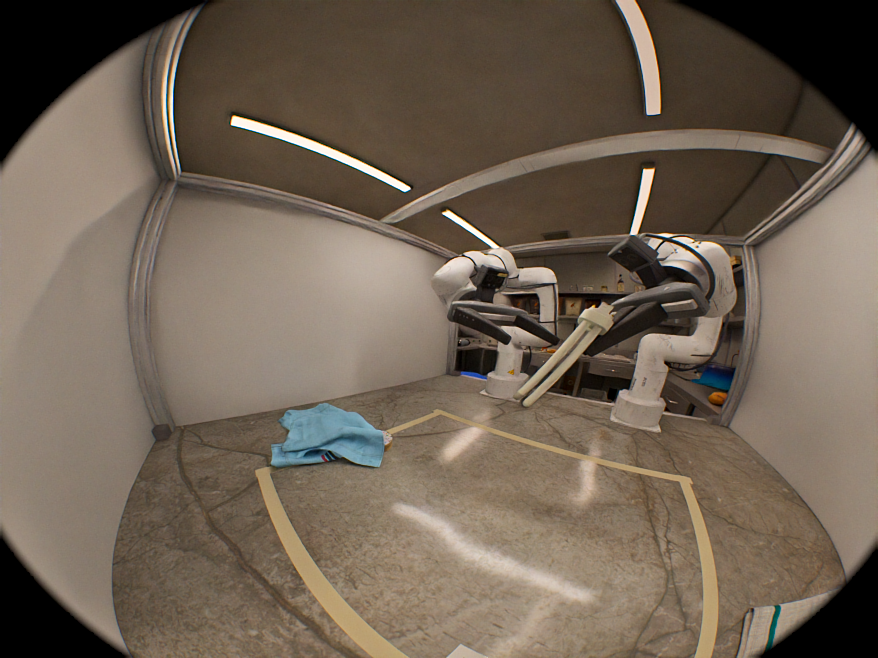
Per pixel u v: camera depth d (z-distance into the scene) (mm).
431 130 560
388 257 561
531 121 434
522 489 208
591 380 2203
